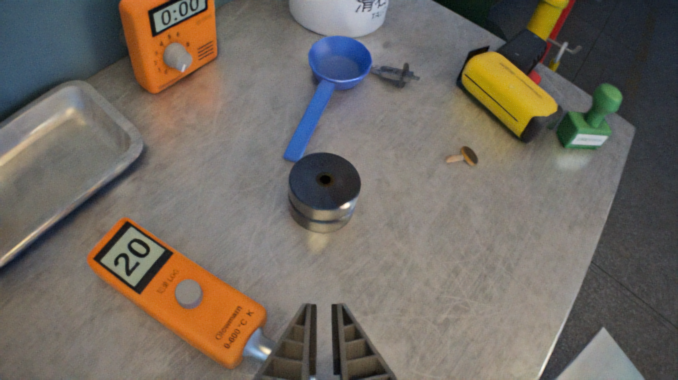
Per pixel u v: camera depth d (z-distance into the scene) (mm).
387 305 286
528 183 368
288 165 339
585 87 1985
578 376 408
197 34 356
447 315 288
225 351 232
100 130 326
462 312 290
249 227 303
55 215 256
